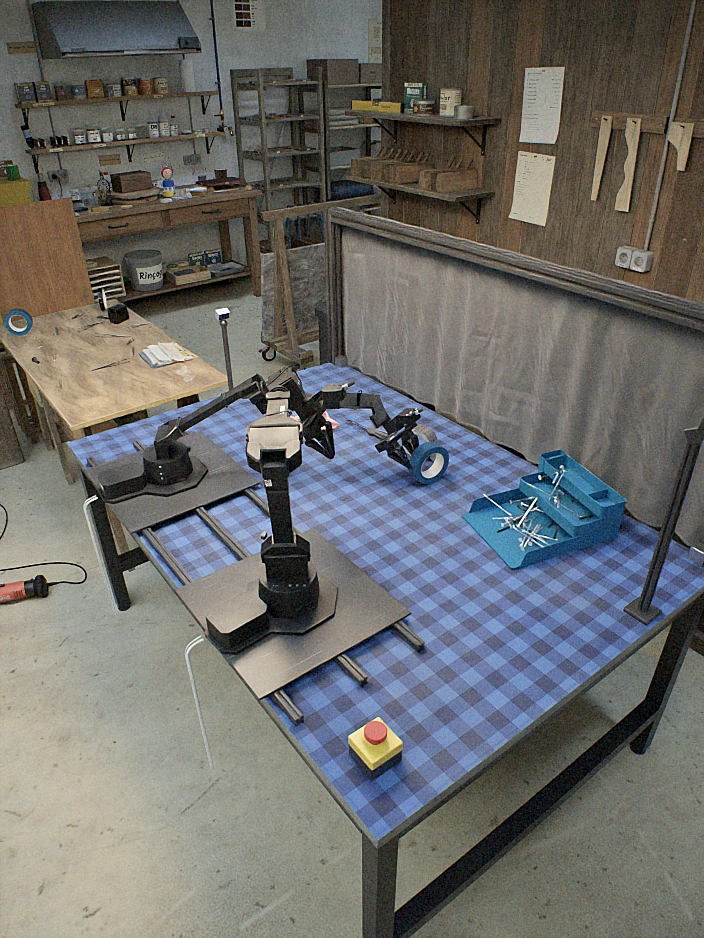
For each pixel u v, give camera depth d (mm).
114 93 4765
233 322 5131
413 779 1132
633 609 1450
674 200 2485
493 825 1779
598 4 2453
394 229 2069
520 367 1914
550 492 1776
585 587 1530
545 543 1639
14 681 2213
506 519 1716
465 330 2045
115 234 4736
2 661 2288
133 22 4453
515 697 1273
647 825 1765
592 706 2101
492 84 2967
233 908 1608
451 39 3062
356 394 1799
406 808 1087
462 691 1288
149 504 1790
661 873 1655
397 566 1603
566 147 2778
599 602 1487
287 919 1585
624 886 1632
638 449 1696
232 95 5381
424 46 3206
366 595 1482
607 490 1682
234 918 1588
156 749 1993
